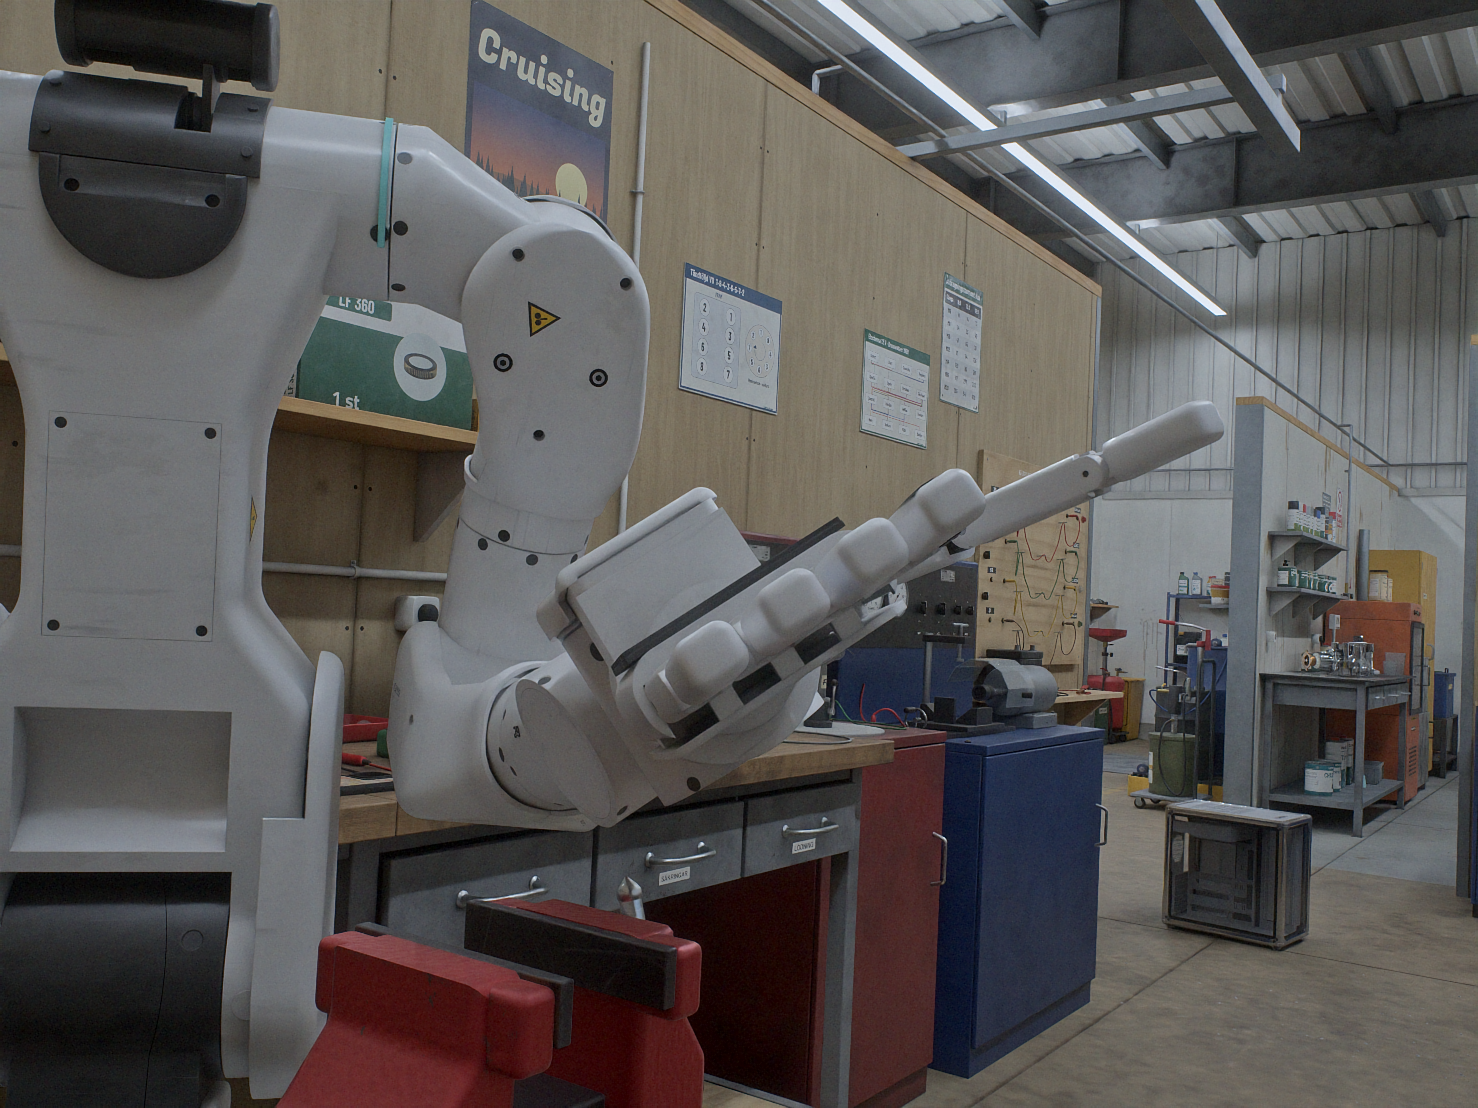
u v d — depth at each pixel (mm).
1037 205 4927
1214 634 12715
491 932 489
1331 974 4321
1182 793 7977
